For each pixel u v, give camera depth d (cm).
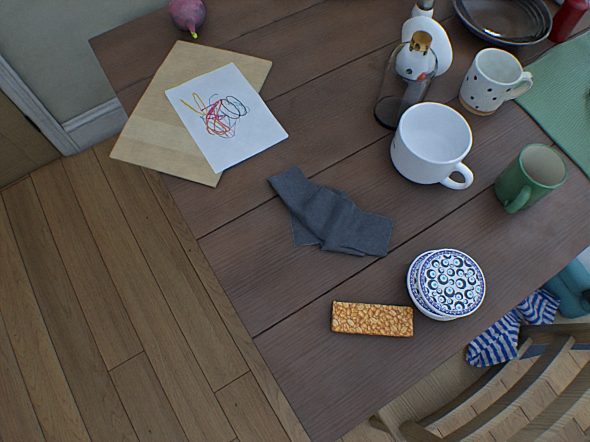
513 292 58.6
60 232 141.9
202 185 65.2
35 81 120.9
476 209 63.9
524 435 52.8
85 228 142.5
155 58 76.0
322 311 57.4
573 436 116.1
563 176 56.3
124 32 78.9
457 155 63.7
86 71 129.0
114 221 143.7
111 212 145.1
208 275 136.2
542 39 72.8
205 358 125.7
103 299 132.6
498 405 65.7
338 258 60.5
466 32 79.7
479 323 56.8
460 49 77.7
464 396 77.5
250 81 73.1
